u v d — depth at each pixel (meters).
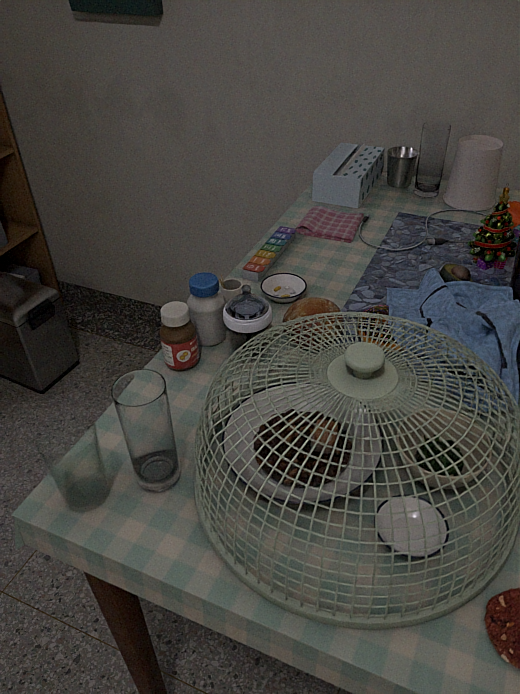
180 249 1.989
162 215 1.931
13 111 1.929
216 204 1.814
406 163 1.373
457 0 1.236
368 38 1.352
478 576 0.640
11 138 1.958
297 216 1.319
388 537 0.670
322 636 0.594
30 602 1.416
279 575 0.647
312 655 0.596
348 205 1.348
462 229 1.245
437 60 1.320
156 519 0.708
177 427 0.825
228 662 1.295
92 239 2.139
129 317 2.317
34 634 1.355
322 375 0.648
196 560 0.664
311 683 1.257
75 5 1.561
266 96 1.538
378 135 1.477
